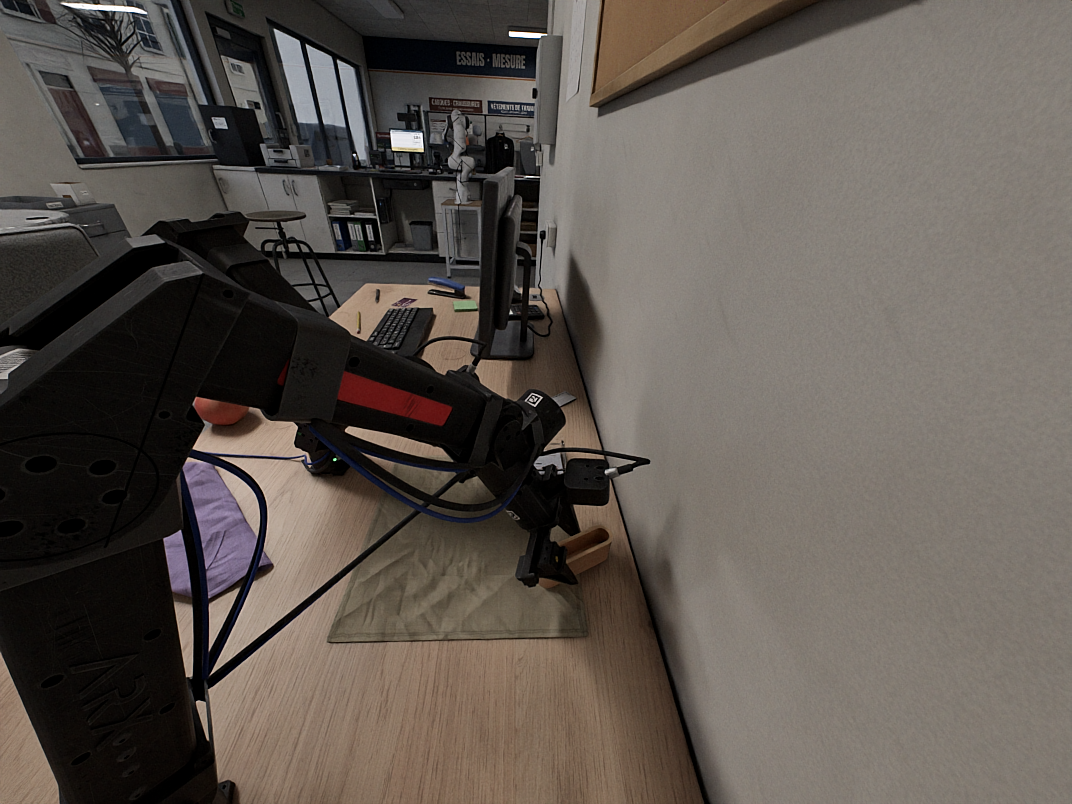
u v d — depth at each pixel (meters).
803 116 0.223
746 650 0.269
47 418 0.113
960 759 0.142
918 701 0.156
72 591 0.148
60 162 2.492
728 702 0.290
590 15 0.869
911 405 0.161
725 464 0.299
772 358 0.247
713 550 0.315
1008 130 0.130
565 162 1.261
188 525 0.228
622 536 0.527
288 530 0.513
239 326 0.155
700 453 0.338
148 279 0.127
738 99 0.288
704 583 0.329
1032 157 0.124
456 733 0.343
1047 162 0.121
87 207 2.266
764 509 0.252
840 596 0.194
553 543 0.394
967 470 0.141
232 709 0.351
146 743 0.198
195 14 3.525
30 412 0.110
